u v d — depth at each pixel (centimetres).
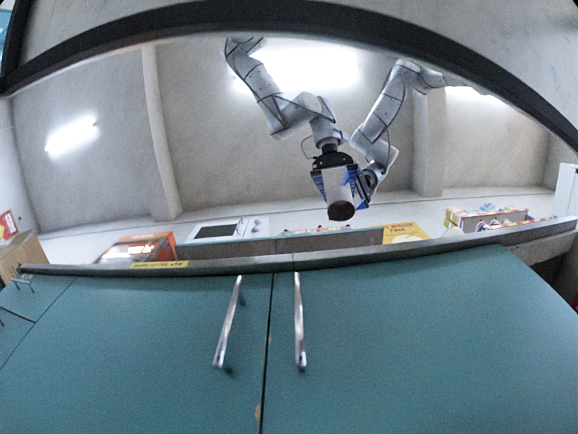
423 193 231.6
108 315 34.7
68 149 230.1
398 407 18.8
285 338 30.3
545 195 208.7
